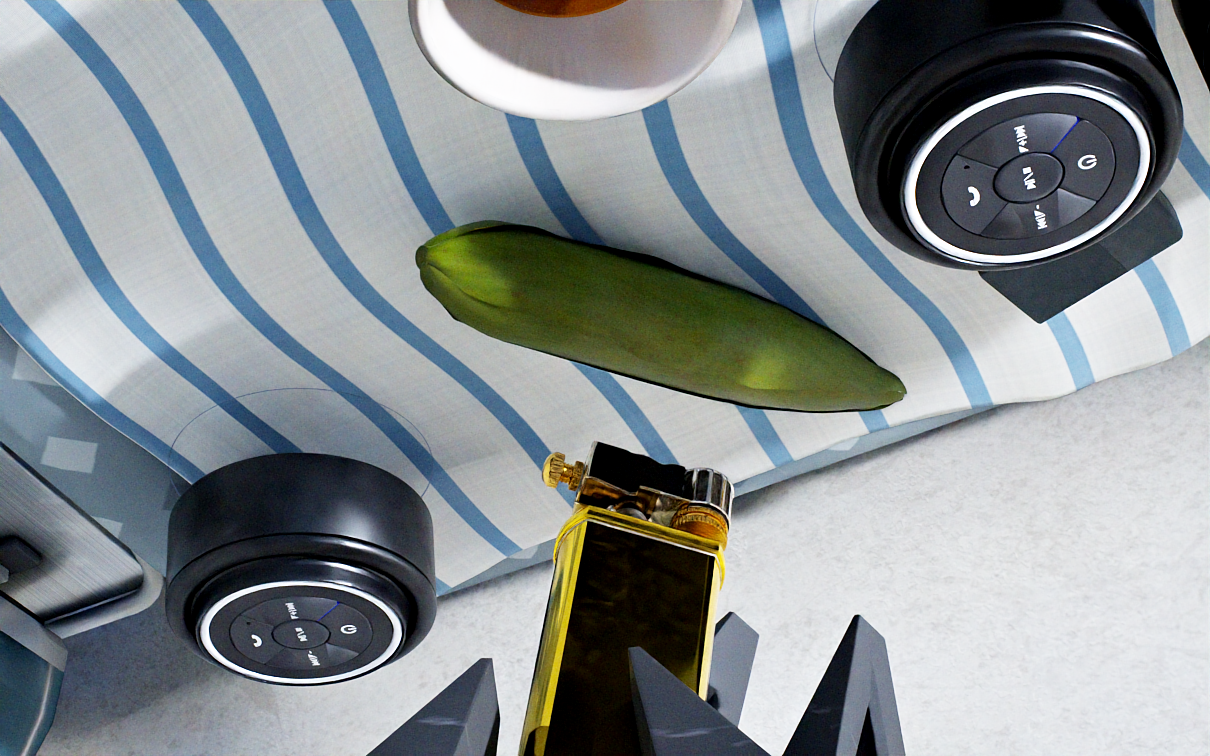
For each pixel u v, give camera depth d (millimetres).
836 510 761
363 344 610
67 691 885
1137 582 689
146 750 845
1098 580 696
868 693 408
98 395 616
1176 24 535
